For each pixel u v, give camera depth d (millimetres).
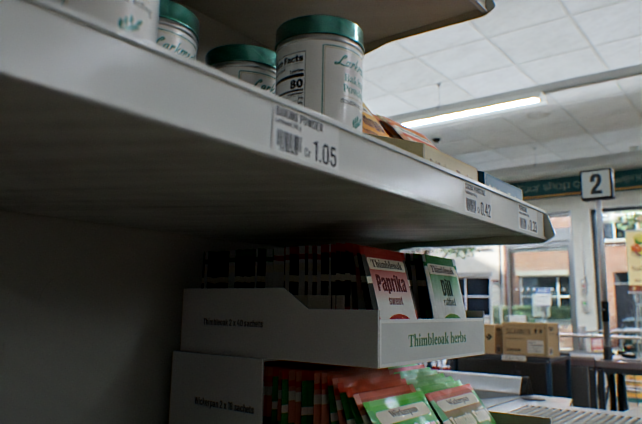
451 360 4593
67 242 718
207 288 786
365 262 671
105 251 757
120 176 468
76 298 720
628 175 8230
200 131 319
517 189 799
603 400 3891
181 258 853
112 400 745
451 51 4624
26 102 297
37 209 643
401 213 630
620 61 4739
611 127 6461
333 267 694
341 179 429
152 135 353
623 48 4502
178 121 308
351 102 521
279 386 692
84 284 730
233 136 342
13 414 648
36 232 688
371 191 513
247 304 736
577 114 6056
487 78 5153
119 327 763
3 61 241
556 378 4086
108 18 337
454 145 7298
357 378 680
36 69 252
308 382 665
